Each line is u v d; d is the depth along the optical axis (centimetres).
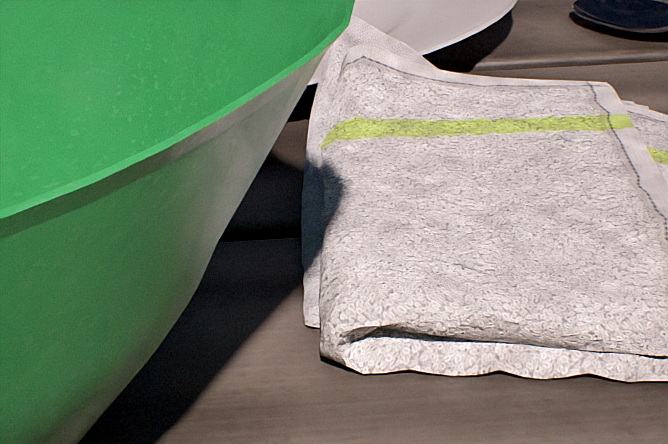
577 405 35.8
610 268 38.1
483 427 35.0
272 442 34.7
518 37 61.9
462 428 35.0
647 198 41.4
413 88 49.0
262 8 33.3
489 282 37.1
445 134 46.3
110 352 25.9
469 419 35.4
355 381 37.1
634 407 35.6
